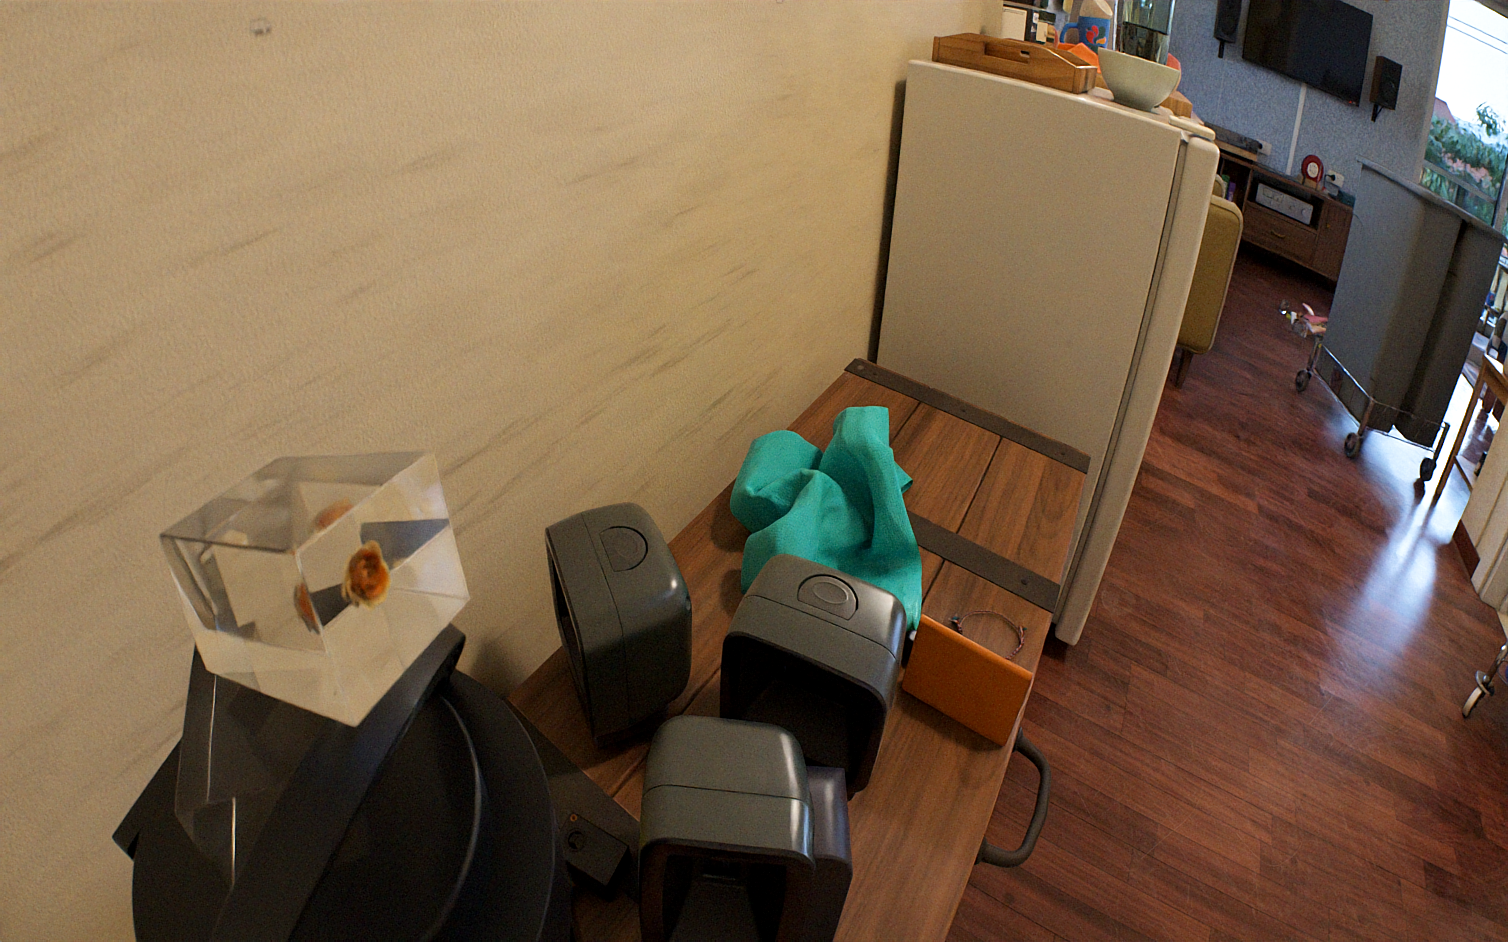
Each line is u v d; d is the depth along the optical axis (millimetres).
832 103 854
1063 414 1025
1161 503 1565
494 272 480
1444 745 857
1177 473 1675
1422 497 1578
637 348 652
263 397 349
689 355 733
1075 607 1119
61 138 210
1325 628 1179
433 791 192
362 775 140
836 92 855
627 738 521
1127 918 784
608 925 403
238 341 327
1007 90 905
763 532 612
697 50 598
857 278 1092
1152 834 882
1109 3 1438
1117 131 822
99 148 229
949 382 1143
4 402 212
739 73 663
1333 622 1190
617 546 492
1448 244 1325
